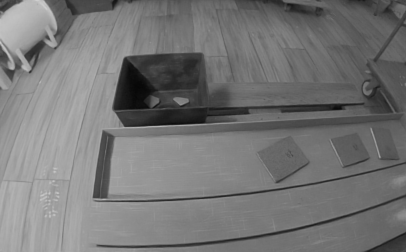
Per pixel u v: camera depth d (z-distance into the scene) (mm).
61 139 916
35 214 702
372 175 573
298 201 524
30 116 972
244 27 1545
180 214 492
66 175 819
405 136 738
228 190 588
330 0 2130
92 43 1344
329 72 1328
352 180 562
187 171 614
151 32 1435
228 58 1320
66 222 707
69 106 1029
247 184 602
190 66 842
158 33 1431
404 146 708
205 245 453
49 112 998
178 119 700
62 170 830
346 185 553
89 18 1542
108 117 1008
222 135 691
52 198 753
